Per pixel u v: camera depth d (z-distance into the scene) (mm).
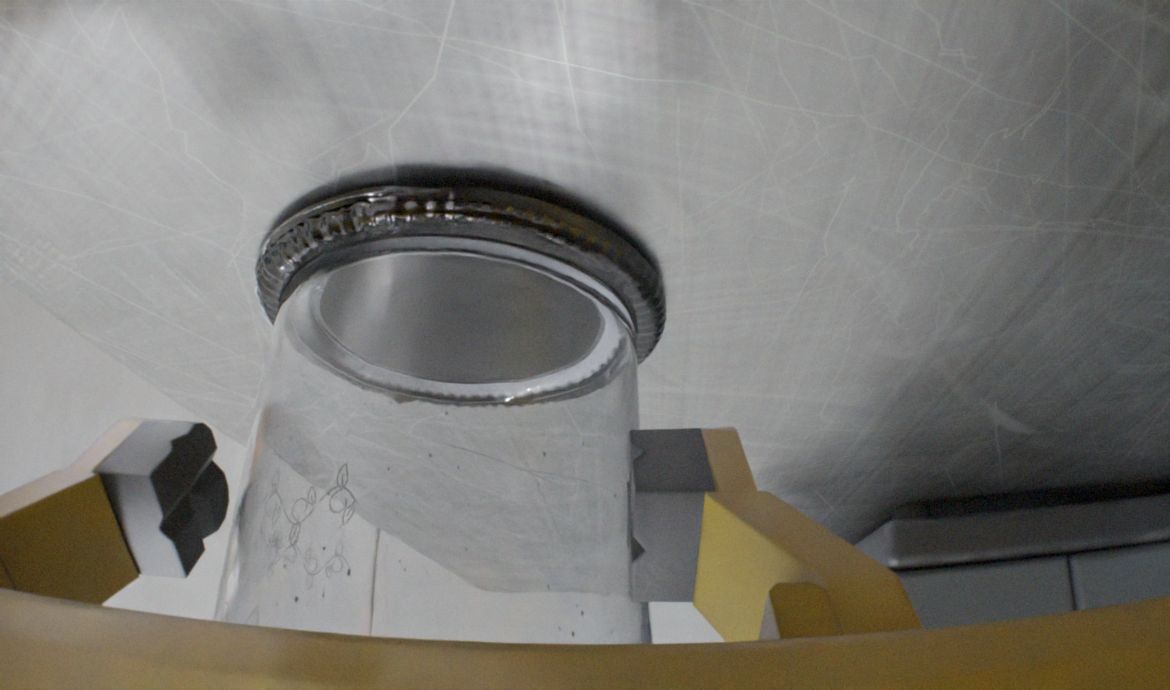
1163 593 246
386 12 75
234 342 152
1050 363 159
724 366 162
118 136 90
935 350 153
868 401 181
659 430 94
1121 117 83
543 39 79
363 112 90
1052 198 101
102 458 85
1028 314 137
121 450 87
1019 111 85
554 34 79
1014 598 256
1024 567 261
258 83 84
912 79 82
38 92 80
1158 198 98
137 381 712
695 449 89
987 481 261
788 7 74
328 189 104
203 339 151
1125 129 85
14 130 86
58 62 76
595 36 79
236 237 115
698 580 86
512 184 104
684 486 82
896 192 103
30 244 114
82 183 99
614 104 89
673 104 89
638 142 96
